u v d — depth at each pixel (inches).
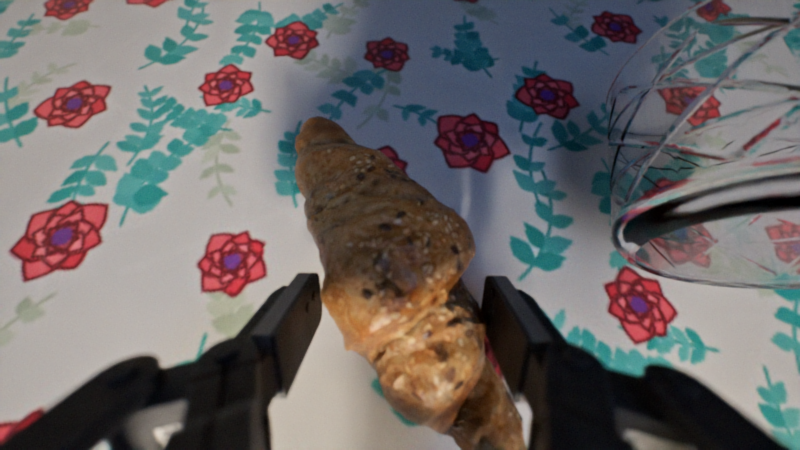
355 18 7.91
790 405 4.67
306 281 3.78
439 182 6.01
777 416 4.60
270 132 6.32
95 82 6.66
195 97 6.61
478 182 6.05
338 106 6.68
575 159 6.38
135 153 5.97
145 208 5.51
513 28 8.03
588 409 2.03
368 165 4.33
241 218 5.52
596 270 5.41
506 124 6.69
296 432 4.26
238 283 5.05
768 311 5.25
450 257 3.62
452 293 3.76
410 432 4.32
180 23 7.54
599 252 5.56
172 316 4.80
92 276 4.99
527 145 6.48
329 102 6.72
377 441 4.26
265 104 6.62
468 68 7.34
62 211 5.42
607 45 7.92
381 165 4.44
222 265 5.16
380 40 7.61
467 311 3.69
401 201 3.80
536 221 5.76
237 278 5.08
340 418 4.35
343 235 3.65
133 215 5.45
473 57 7.51
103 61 6.92
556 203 5.93
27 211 5.39
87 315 4.75
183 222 5.44
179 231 5.37
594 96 7.15
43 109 6.30
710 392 2.17
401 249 3.47
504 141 6.49
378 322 3.29
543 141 6.54
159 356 4.56
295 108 6.61
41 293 4.85
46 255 5.10
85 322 4.71
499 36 7.87
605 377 2.30
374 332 3.33
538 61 7.55
